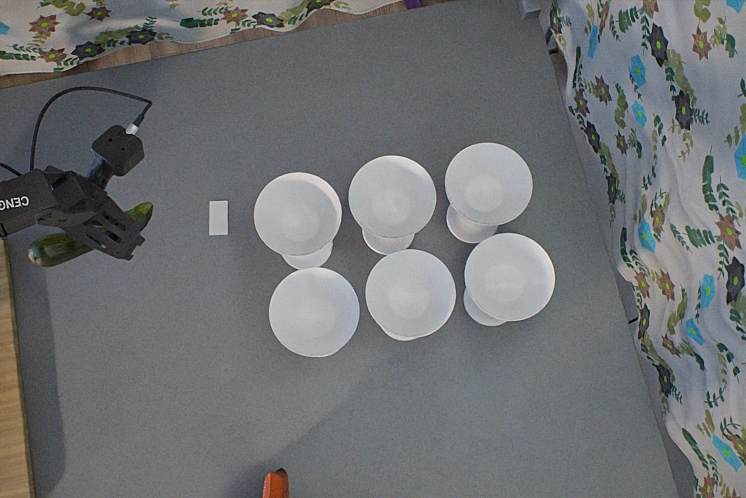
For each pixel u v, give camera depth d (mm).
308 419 1161
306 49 1302
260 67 1296
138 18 1231
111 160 938
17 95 1289
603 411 1159
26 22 1153
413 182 1097
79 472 1148
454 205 1068
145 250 1225
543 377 1171
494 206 1110
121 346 1190
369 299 1040
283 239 1089
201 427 1161
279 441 1154
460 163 1091
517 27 1307
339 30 1310
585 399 1163
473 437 1152
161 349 1188
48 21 1172
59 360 1186
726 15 797
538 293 1053
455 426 1156
